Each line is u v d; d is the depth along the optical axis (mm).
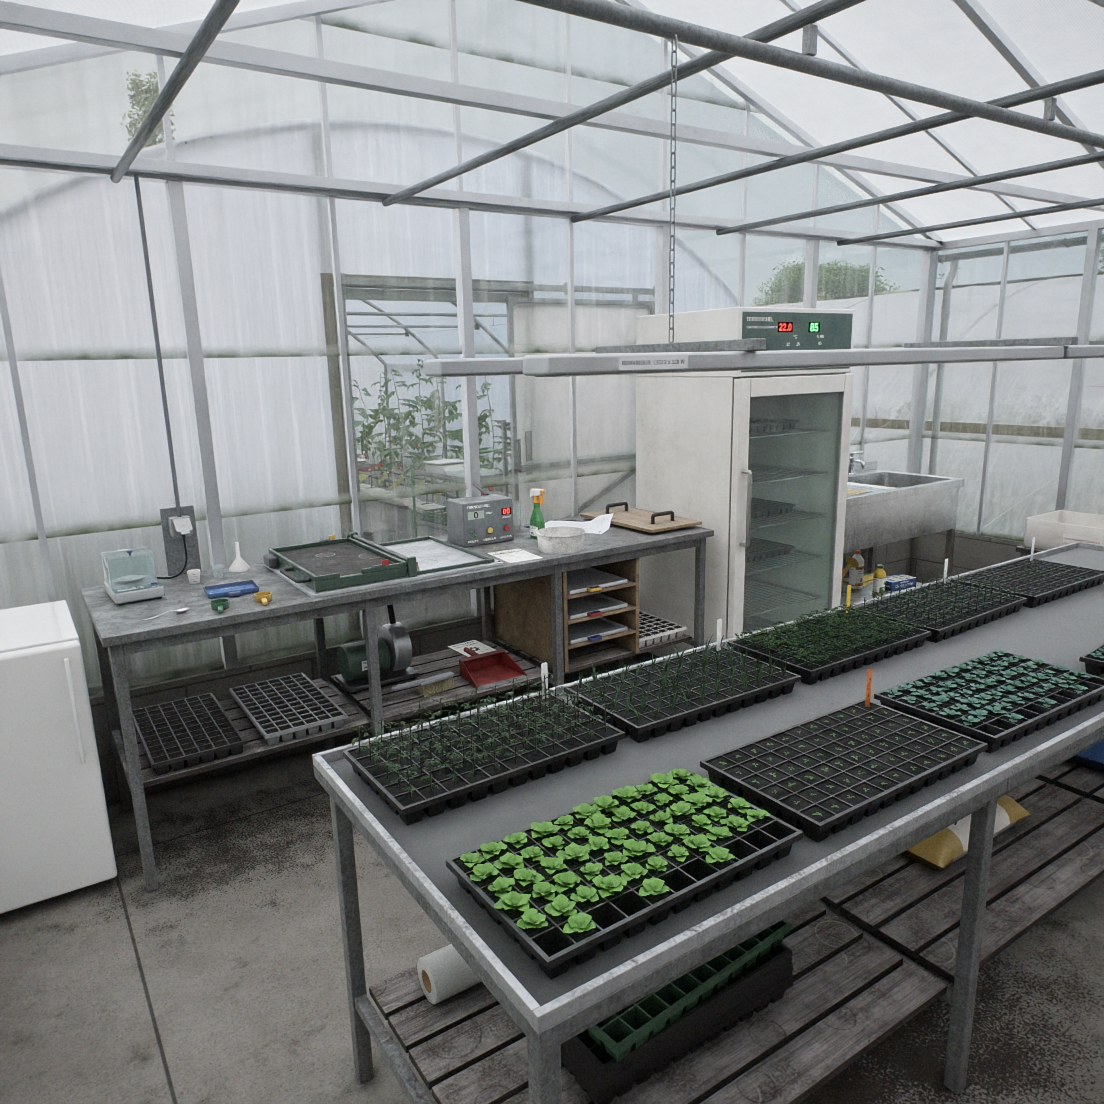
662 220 4124
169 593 2901
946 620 2493
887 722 1811
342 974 2281
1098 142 2286
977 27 3377
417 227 4907
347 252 4705
